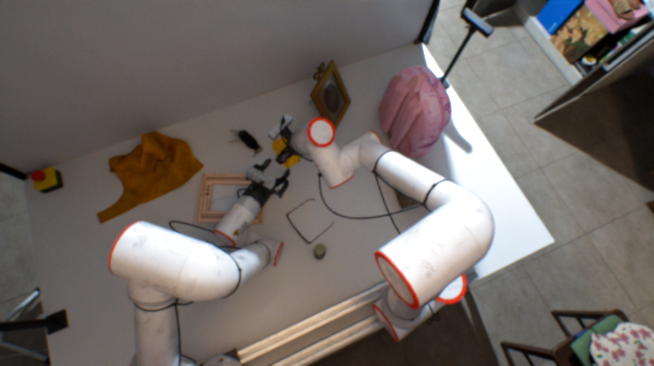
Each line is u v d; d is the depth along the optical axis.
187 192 1.243
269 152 1.311
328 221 1.223
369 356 1.797
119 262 0.614
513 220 1.247
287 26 1.126
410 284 0.516
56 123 1.086
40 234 1.173
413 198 0.701
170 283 0.607
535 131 2.315
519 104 2.388
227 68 1.185
